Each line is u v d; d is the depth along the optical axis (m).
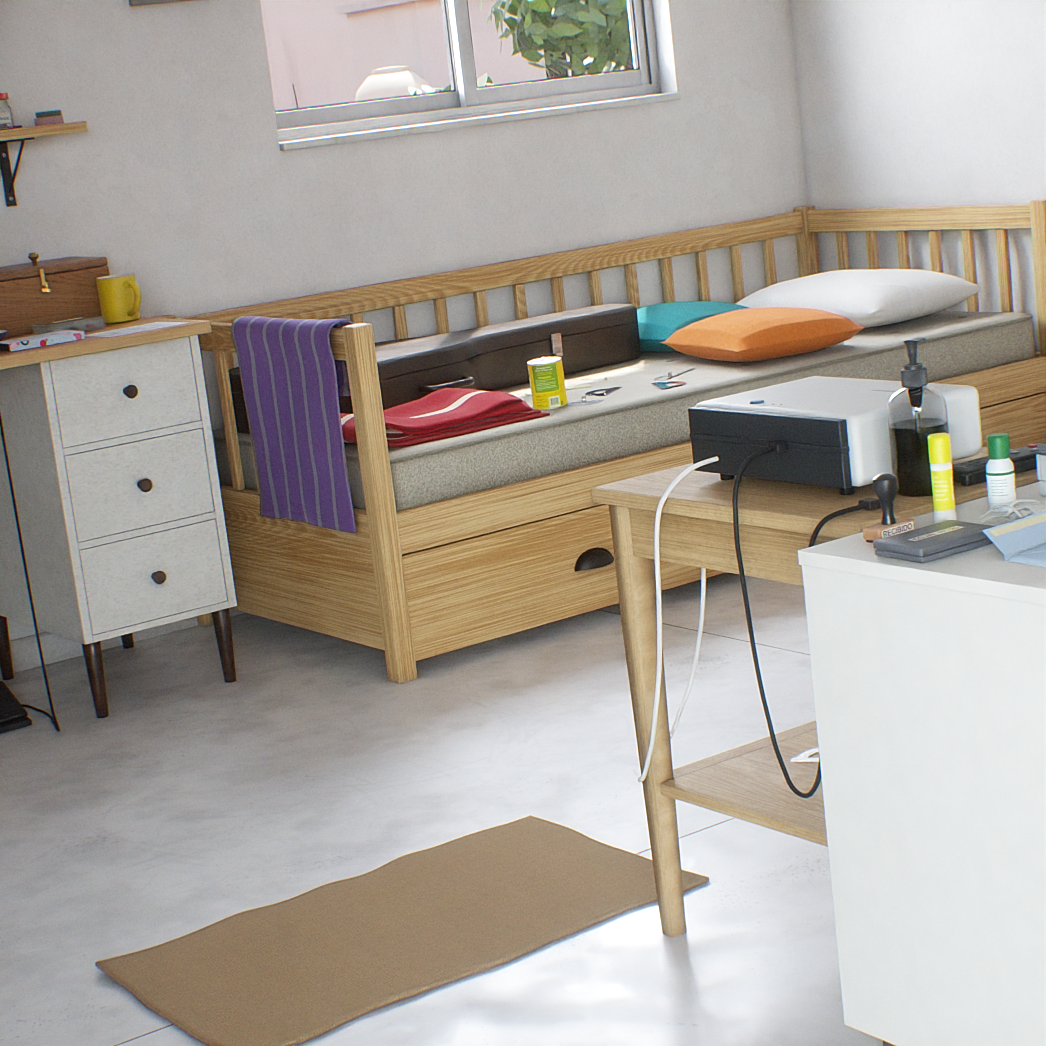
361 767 3.875
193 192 5.015
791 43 5.995
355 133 5.225
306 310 5.170
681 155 5.814
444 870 3.298
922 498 2.554
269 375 4.562
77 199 4.856
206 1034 2.805
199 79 4.997
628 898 3.096
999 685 2.164
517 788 3.659
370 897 3.224
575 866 3.253
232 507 4.858
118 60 4.881
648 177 5.758
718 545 2.699
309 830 3.571
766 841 3.277
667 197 5.800
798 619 4.529
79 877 3.476
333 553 4.520
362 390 4.277
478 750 3.894
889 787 2.328
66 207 4.843
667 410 4.762
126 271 4.939
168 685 4.596
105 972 3.047
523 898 3.151
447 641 4.456
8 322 4.550
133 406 4.357
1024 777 2.162
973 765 2.217
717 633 4.494
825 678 2.377
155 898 3.341
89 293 4.639
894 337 5.227
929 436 2.392
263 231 5.127
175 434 4.415
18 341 4.251
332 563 4.532
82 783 3.976
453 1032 2.742
